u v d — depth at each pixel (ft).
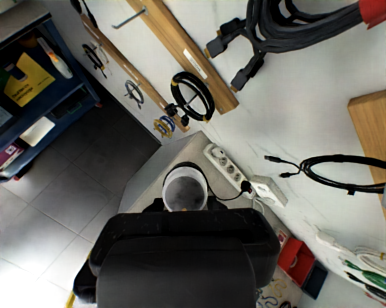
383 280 1.215
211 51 0.607
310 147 0.929
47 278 3.408
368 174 0.782
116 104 4.023
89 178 3.790
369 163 0.561
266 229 0.451
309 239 2.260
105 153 3.935
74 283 0.362
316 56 0.564
